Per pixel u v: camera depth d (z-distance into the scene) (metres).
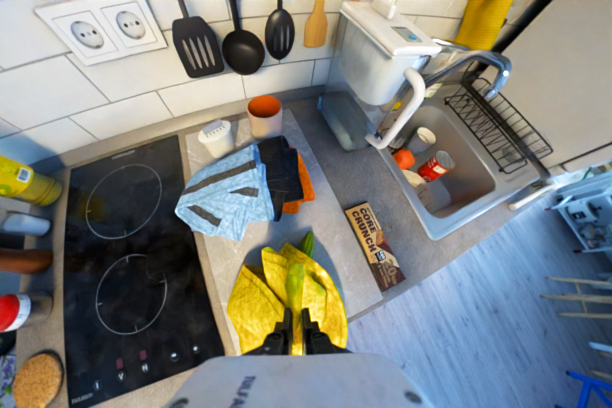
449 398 0.979
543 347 1.128
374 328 1.107
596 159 0.397
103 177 0.358
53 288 0.276
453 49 0.409
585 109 0.386
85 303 0.272
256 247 0.343
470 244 0.390
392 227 0.386
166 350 0.264
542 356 1.104
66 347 0.244
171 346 0.267
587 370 1.084
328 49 0.403
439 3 0.368
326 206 0.386
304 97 0.499
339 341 0.275
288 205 0.356
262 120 0.358
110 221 0.327
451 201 0.611
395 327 1.118
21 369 0.222
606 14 0.301
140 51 0.263
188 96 0.381
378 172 0.433
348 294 0.328
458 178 0.577
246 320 0.239
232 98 0.434
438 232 0.389
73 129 0.322
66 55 0.227
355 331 1.093
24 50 0.197
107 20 0.212
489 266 1.330
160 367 0.254
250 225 0.357
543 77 0.440
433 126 0.601
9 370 0.773
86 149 0.366
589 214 1.332
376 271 0.335
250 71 0.312
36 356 0.231
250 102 0.373
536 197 0.470
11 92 0.226
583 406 0.885
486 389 1.008
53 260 0.292
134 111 0.353
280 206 0.337
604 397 0.909
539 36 0.414
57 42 0.209
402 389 0.055
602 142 0.377
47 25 0.190
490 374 1.043
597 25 0.318
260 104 0.399
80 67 0.247
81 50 0.225
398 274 0.336
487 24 0.367
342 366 0.069
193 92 0.377
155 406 0.237
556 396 1.008
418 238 0.382
